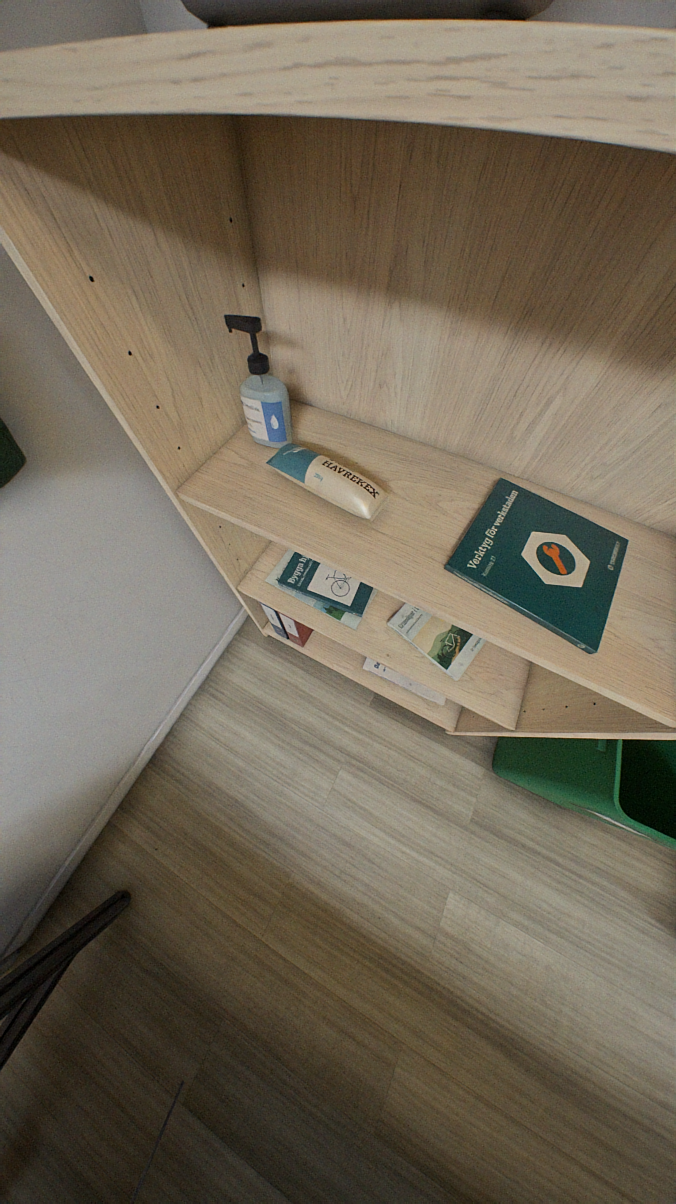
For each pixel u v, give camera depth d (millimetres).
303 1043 685
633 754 788
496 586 371
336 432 521
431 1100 640
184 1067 662
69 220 225
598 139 78
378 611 747
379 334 405
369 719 1037
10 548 393
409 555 405
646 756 753
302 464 415
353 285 371
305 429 525
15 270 286
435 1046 682
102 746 744
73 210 225
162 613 746
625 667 337
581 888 820
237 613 1134
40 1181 573
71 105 124
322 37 84
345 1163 596
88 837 830
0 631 424
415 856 861
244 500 449
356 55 84
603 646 349
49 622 488
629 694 323
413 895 820
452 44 76
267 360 395
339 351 450
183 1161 594
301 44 87
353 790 940
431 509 442
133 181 248
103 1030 688
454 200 273
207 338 388
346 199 307
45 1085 641
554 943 767
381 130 257
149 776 951
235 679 1096
